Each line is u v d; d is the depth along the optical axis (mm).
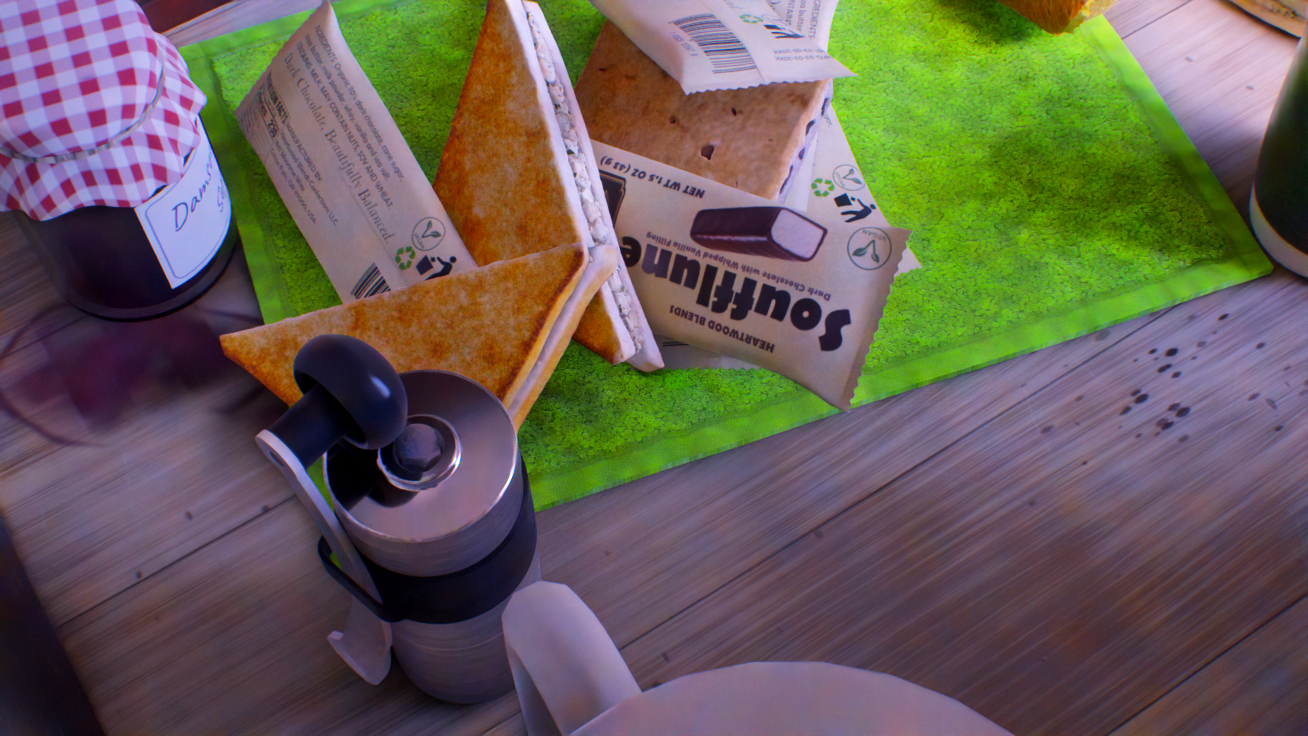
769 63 549
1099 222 622
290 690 536
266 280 613
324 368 411
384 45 672
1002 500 568
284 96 620
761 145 576
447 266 569
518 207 568
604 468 572
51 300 615
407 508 428
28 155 525
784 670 292
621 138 606
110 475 577
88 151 528
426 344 544
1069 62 663
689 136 591
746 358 546
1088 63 662
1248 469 573
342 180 597
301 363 416
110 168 533
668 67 555
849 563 557
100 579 557
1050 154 639
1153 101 652
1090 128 646
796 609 548
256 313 611
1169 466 574
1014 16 676
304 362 415
